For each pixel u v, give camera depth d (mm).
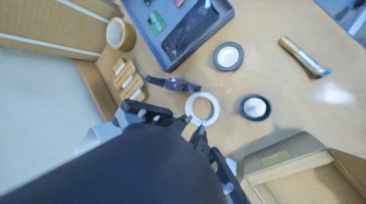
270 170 218
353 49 209
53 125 339
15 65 354
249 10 268
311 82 236
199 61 329
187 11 326
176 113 378
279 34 250
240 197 90
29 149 285
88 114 422
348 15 749
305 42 234
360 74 208
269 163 225
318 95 234
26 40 338
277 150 244
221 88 311
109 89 510
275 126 269
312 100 238
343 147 226
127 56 444
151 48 362
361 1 685
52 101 369
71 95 417
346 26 757
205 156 93
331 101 227
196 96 317
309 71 236
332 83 224
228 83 303
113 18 393
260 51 267
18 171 257
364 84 208
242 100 273
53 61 438
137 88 408
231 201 92
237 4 277
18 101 316
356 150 220
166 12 354
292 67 246
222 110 316
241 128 300
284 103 258
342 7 756
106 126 229
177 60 322
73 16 352
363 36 732
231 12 259
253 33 269
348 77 215
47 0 298
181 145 52
